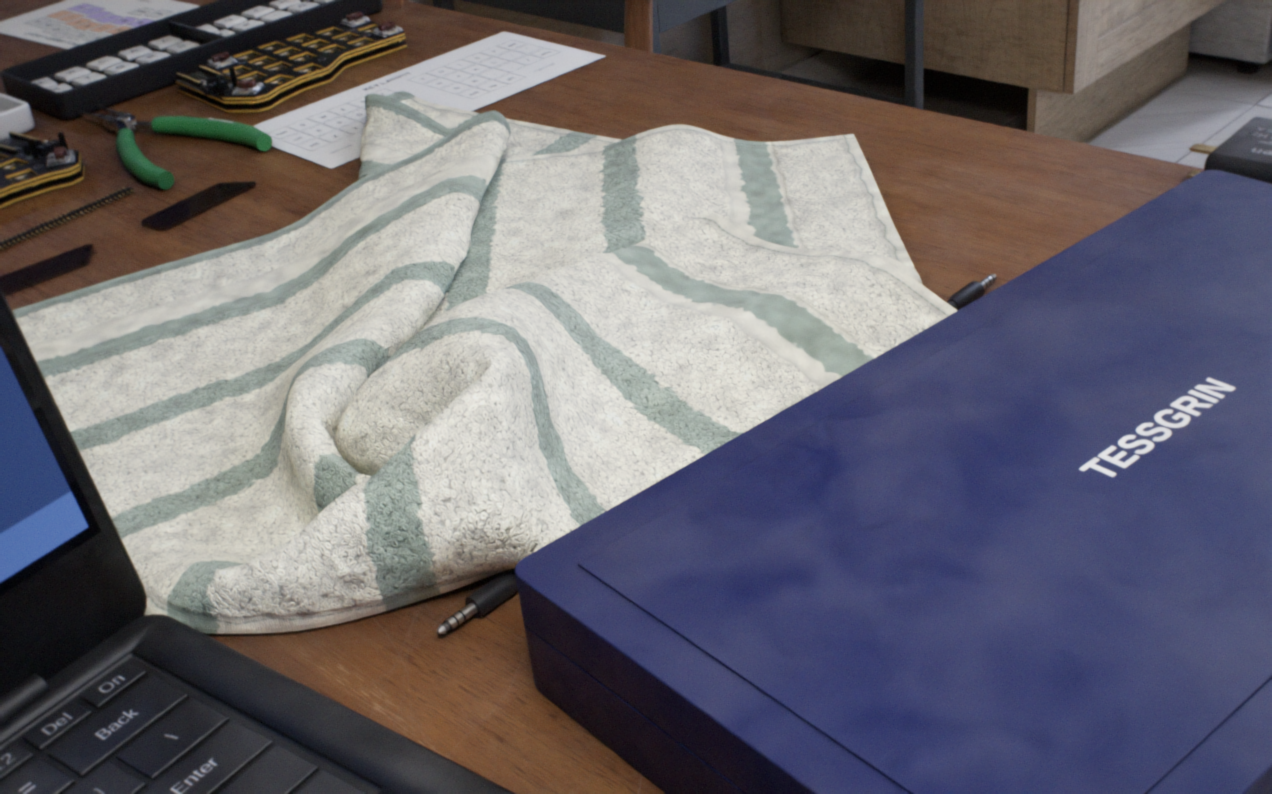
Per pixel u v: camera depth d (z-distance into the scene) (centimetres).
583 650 38.1
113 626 43.6
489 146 69.6
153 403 56.9
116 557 43.6
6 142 83.1
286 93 87.5
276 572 43.3
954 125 74.1
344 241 65.2
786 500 41.1
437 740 40.4
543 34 93.2
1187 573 36.8
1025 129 264.7
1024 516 39.4
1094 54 236.8
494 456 43.8
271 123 83.7
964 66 247.5
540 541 44.1
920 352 47.3
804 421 44.5
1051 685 33.9
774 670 35.2
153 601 45.5
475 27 95.8
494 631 44.1
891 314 56.0
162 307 64.1
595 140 75.9
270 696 40.7
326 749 38.7
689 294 58.3
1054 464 41.3
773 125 76.4
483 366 45.0
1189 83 276.0
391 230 63.3
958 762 32.2
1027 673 34.3
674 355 54.0
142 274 67.2
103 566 43.3
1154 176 66.8
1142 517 38.9
